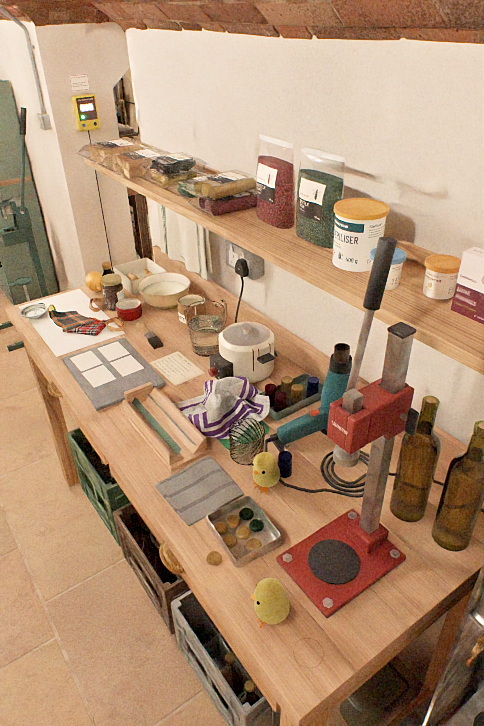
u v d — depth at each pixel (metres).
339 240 1.042
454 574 1.026
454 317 0.900
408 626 0.948
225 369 1.495
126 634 1.867
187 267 1.866
